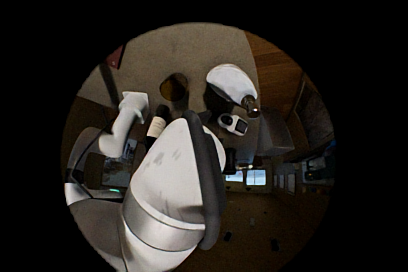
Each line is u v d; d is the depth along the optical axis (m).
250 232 0.843
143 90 0.175
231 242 0.711
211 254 0.519
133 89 0.155
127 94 0.162
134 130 1.865
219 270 0.255
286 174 1.700
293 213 0.772
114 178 3.710
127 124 0.187
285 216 0.850
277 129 0.679
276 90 0.462
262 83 0.479
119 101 0.180
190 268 0.296
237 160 1.276
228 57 0.077
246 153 0.860
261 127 0.877
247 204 2.297
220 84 0.102
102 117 0.798
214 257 0.463
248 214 1.558
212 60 0.095
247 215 1.516
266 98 0.668
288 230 0.431
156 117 0.244
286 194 1.502
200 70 0.129
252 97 0.087
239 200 2.876
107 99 0.136
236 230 1.004
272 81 0.379
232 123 0.300
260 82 0.479
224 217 1.592
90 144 0.071
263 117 0.771
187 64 0.110
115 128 0.151
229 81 0.089
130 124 0.201
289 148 0.579
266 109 0.779
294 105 0.455
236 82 0.083
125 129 0.183
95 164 0.984
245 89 0.086
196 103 0.269
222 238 0.854
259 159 2.403
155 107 0.278
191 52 0.074
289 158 0.943
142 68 0.091
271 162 3.533
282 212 1.066
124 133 0.182
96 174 1.058
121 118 0.162
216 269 0.274
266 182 3.541
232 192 4.564
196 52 0.074
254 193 3.781
